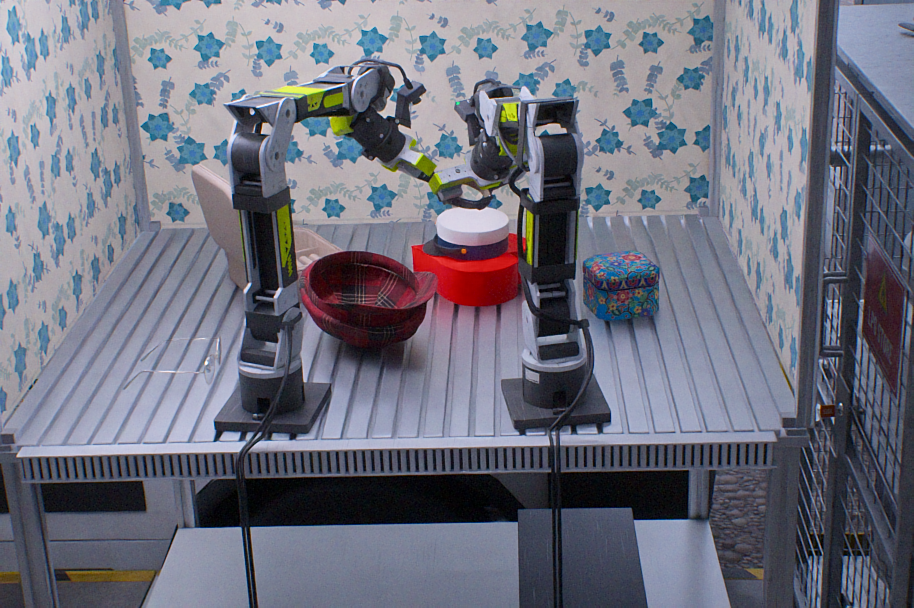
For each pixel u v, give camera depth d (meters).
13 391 2.222
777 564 2.152
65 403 2.250
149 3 2.829
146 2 2.829
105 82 2.761
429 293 2.315
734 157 2.700
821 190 1.928
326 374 2.293
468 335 2.415
